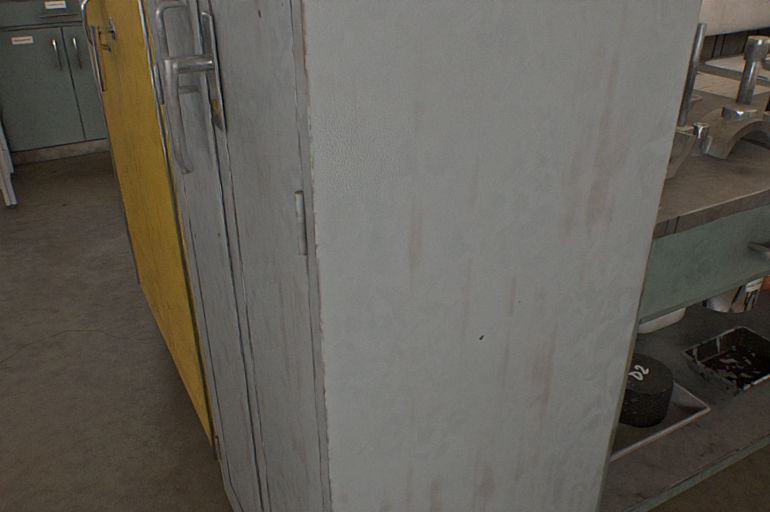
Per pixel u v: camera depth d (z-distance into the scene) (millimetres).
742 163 1064
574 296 781
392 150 572
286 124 568
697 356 1671
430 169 601
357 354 652
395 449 740
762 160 1075
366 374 669
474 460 821
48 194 3151
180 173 1051
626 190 747
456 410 763
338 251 589
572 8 603
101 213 2960
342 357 644
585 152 689
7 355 2045
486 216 659
